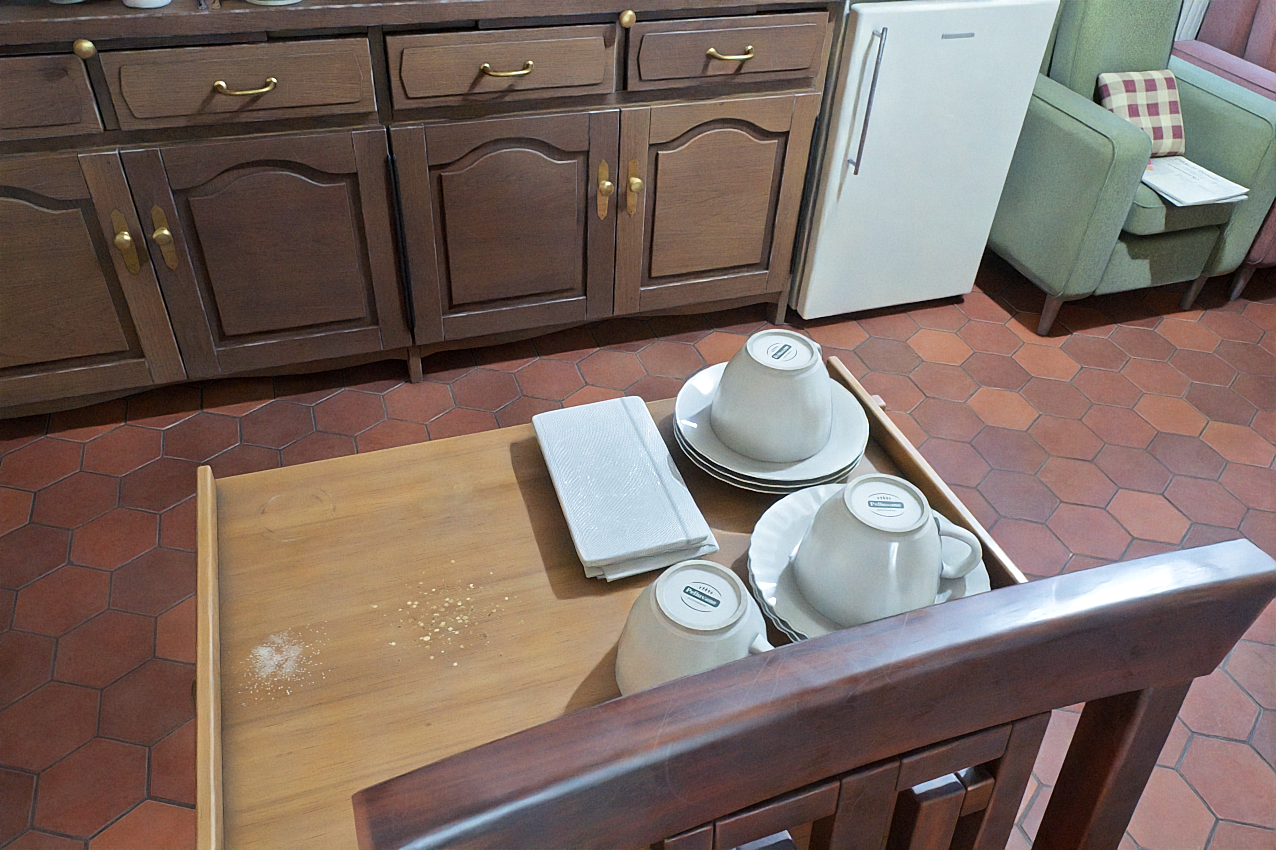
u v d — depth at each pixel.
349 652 0.748
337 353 2.212
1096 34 2.485
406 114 1.953
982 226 2.603
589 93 2.035
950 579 0.808
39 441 2.130
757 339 0.910
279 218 1.976
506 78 1.952
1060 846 0.642
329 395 2.309
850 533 0.743
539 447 0.948
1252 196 2.518
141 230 1.896
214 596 0.761
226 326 2.082
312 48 1.799
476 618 0.780
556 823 0.420
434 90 1.918
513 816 0.406
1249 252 2.734
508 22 1.888
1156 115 2.514
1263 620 1.904
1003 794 0.560
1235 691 1.767
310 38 1.798
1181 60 2.719
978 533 0.846
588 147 2.109
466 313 2.265
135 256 1.921
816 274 2.509
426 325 2.246
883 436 0.964
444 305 2.242
